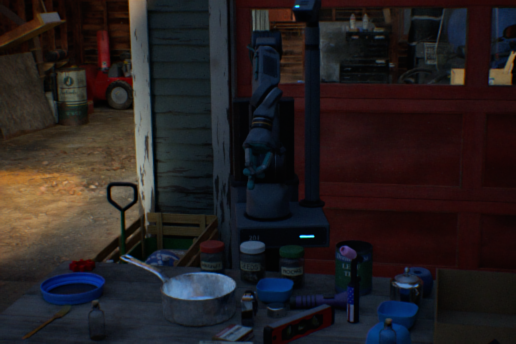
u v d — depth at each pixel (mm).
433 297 2272
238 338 1975
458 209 4248
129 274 2487
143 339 2028
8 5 9594
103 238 5467
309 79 2715
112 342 2014
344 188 4338
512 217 4216
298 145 4344
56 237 5510
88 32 11752
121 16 11607
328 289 2342
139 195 4420
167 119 4318
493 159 4167
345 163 4318
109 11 11625
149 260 3819
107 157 8053
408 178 4273
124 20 11610
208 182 4357
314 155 2773
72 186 6870
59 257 5105
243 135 2829
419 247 4347
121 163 7718
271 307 2154
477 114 4119
